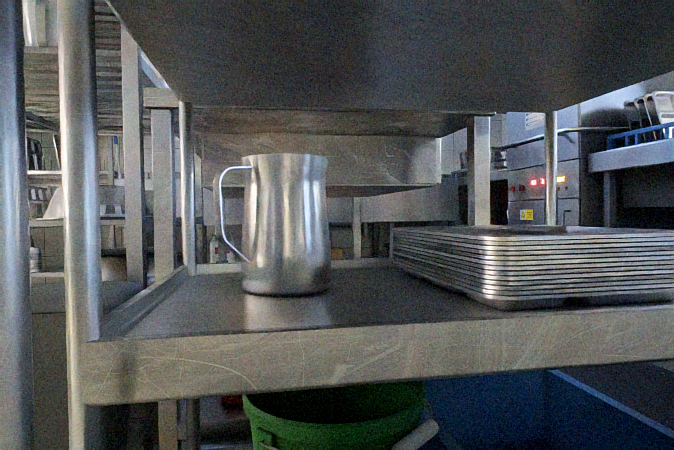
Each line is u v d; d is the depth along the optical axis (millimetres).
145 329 434
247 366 342
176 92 741
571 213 2279
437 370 367
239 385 341
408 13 459
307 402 719
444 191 3569
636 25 498
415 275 734
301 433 499
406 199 3518
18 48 225
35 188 3436
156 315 494
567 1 438
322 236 618
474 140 1004
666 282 495
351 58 591
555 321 384
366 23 482
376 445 513
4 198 219
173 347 332
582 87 748
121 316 423
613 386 1571
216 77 663
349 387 728
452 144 4261
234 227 3938
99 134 2102
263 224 594
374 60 600
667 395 1468
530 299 482
